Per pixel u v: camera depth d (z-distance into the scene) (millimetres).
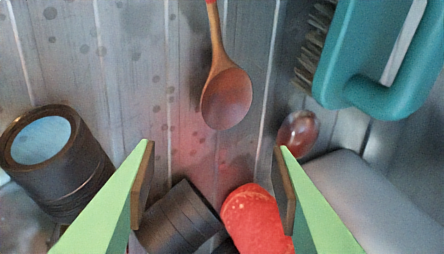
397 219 451
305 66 410
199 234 394
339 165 500
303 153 437
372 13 365
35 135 301
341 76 389
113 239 97
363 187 479
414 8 457
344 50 373
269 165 486
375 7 363
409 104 354
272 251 416
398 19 385
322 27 385
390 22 382
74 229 97
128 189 114
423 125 546
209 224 393
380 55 399
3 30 283
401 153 585
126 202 111
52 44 301
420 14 466
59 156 281
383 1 364
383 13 372
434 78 344
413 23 469
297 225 115
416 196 585
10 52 291
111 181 117
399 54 485
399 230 441
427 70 338
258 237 429
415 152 567
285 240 417
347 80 396
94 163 305
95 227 98
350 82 393
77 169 293
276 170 138
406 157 580
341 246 97
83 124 300
